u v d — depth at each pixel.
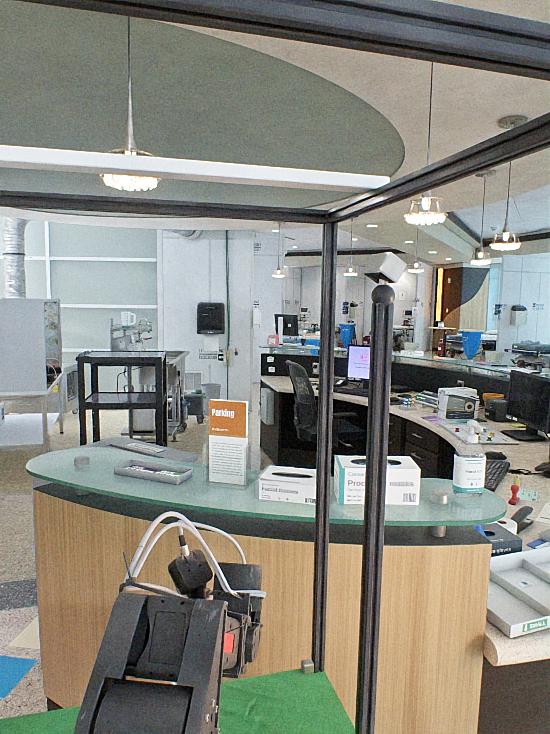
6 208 4.995
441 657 1.241
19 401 6.592
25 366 4.638
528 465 2.562
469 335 13.136
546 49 0.275
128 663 0.407
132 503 1.420
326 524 0.925
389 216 5.161
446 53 0.274
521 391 3.173
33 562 3.083
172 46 1.782
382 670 1.241
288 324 7.438
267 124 2.566
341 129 2.623
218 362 7.353
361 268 18.070
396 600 1.218
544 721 1.320
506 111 2.295
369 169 3.404
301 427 4.346
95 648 1.447
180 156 3.163
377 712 1.255
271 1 0.236
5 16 1.595
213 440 1.336
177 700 0.359
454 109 2.286
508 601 1.367
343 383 4.895
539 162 3.104
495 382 3.927
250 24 0.247
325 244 0.863
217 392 7.100
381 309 0.620
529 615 1.305
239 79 2.045
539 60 0.276
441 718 1.262
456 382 4.319
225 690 0.911
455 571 1.215
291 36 0.255
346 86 2.063
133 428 5.234
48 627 1.548
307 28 0.247
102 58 1.876
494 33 0.271
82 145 2.956
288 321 7.428
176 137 2.792
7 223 6.454
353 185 0.678
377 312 0.622
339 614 1.229
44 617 1.555
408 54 0.271
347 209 0.786
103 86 2.127
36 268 7.150
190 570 0.715
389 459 1.284
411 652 1.235
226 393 7.413
